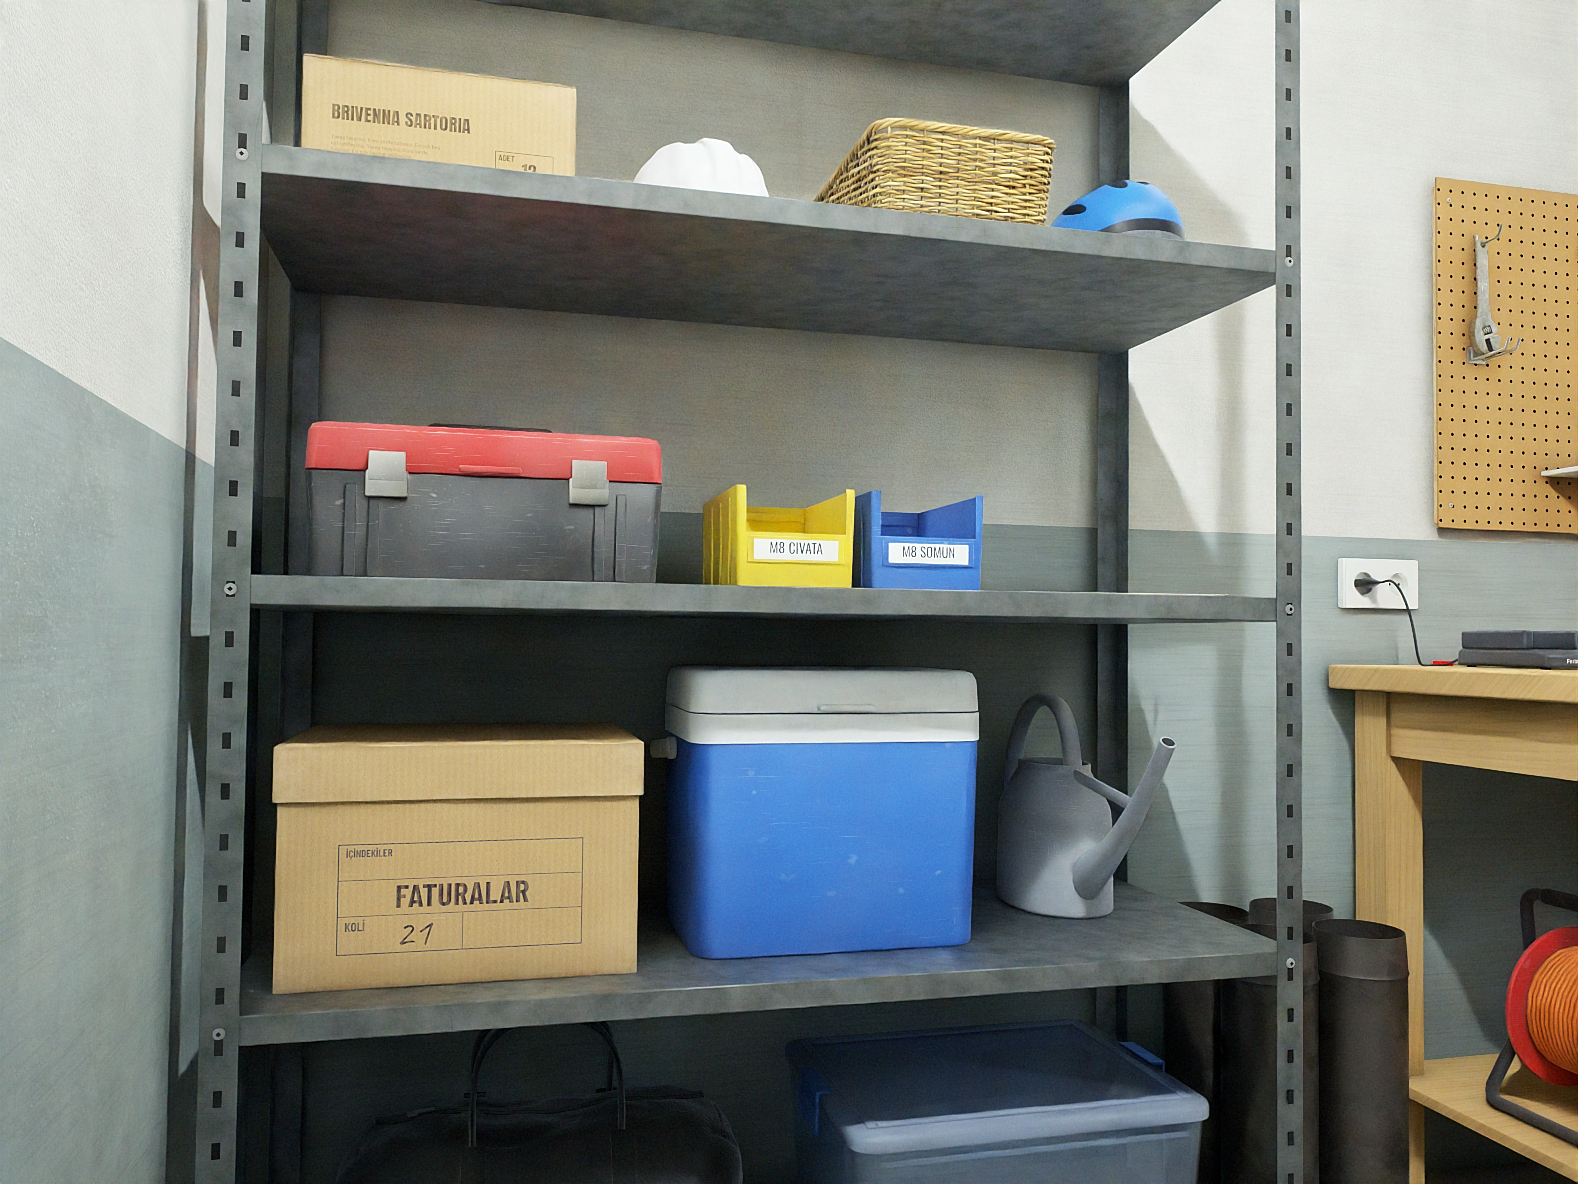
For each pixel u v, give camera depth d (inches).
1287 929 57.86
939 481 73.83
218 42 51.91
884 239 54.54
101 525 37.51
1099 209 62.47
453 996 49.10
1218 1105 69.88
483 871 51.26
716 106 70.98
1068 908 63.74
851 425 72.51
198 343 49.42
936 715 57.71
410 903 50.47
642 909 65.07
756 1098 69.87
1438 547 82.93
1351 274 81.79
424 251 56.99
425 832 50.67
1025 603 55.03
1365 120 82.44
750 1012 69.93
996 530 74.69
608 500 54.88
